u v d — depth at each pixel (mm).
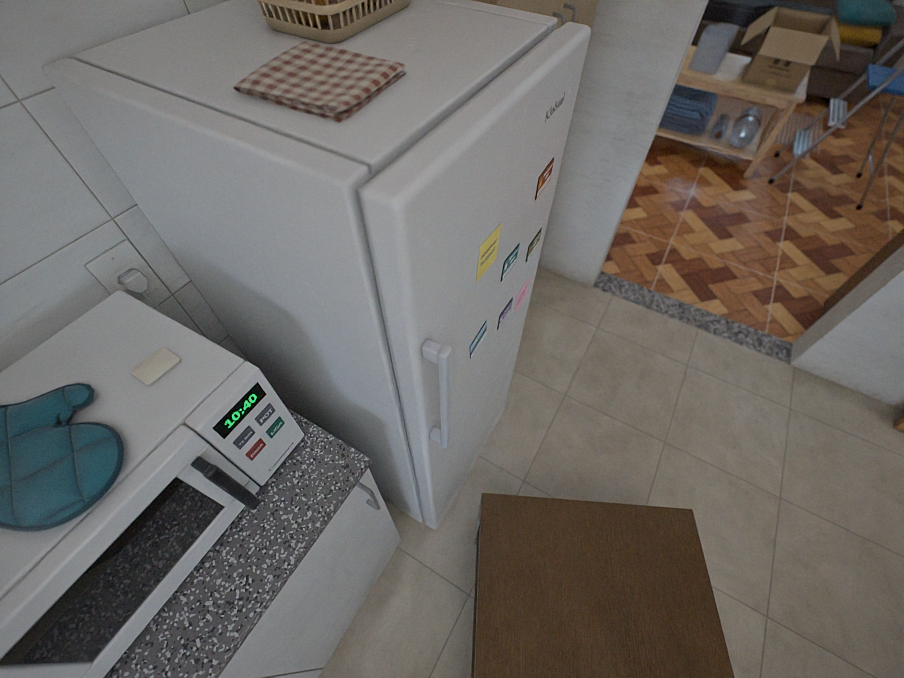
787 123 3435
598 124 1697
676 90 2954
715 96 2968
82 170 677
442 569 1481
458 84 543
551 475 1686
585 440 1776
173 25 652
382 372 700
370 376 742
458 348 771
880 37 3193
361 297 553
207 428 588
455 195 492
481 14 702
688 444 1773
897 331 1672
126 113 528
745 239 2568
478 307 774
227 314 922
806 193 2864
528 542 1132
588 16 1362
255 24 660
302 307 679
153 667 624
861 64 3274
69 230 695
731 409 1874
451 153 450
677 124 3107
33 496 492
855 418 1856
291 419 768
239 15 683
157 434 568
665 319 2180
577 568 1097
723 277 2370
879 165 2552
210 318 1017
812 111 3577
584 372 1979
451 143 457
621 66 1518
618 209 1911
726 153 3155
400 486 1266
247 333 947
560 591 1065
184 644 641
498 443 1763
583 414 1849
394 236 428
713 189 2876
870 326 1711
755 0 3466
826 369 1943
